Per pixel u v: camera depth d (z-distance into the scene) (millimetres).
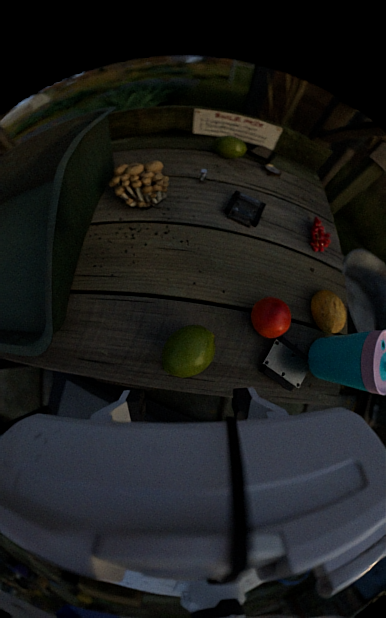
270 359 247
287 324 218
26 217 237
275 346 246
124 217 249
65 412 851
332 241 255
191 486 54
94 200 221
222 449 69
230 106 838
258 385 267
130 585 250
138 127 200
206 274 258
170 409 975
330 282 260
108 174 219
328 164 221
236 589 192
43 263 247
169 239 254
